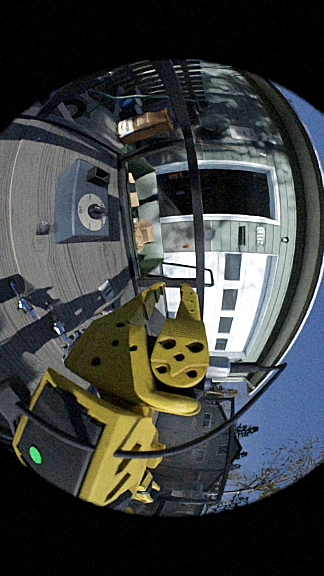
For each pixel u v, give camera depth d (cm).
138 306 8.6
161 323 83.2
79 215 18.3
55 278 21.6
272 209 149.3
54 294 21.4
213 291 250.4
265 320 228.7
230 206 717.5
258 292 227.7
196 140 116.7
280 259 172.9
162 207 241.5
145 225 76.6
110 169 31.6
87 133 14.0
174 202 345.0
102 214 24.3
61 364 20.6
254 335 260.0
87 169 16.1
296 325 172.6
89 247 31.3
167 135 104.8
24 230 12.4
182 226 192.9
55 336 20.6
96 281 35.1
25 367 11.3
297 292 177.8
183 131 22.0
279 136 61.9
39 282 17.6
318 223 98.2
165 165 147.8
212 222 179.5
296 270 169.9
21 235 12.0
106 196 24.2
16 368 9.2
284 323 215.6
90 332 5.9
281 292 195.8
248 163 116.2
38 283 17.3
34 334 15.6
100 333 5.2
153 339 5.5
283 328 216.5
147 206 92.9
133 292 57.4
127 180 47.7
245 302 243.8
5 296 10.0
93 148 20.3
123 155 32.6
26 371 11.2
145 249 109.8
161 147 29.5
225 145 111.2
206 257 225.2
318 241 107.2
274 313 217.0
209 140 112.5
